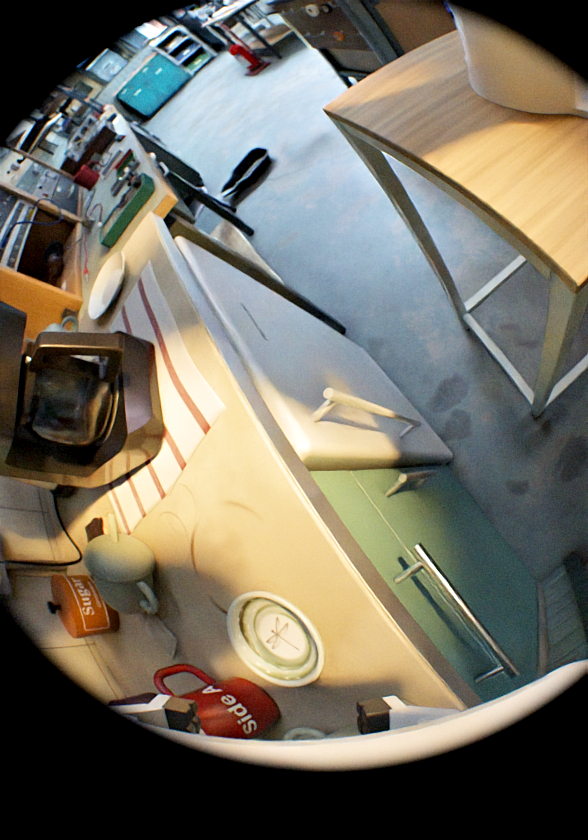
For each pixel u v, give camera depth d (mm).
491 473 966
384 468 579
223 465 312
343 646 218
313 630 210
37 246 867
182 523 327
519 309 1016
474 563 507
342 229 1436
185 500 330
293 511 267
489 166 241
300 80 1991
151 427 342
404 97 304
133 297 472
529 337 985
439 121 275
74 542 465
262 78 2327
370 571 245
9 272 504
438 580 288
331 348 804
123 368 349
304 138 1735
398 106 305
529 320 994
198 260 544
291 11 1008
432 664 188
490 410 1009
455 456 1034
